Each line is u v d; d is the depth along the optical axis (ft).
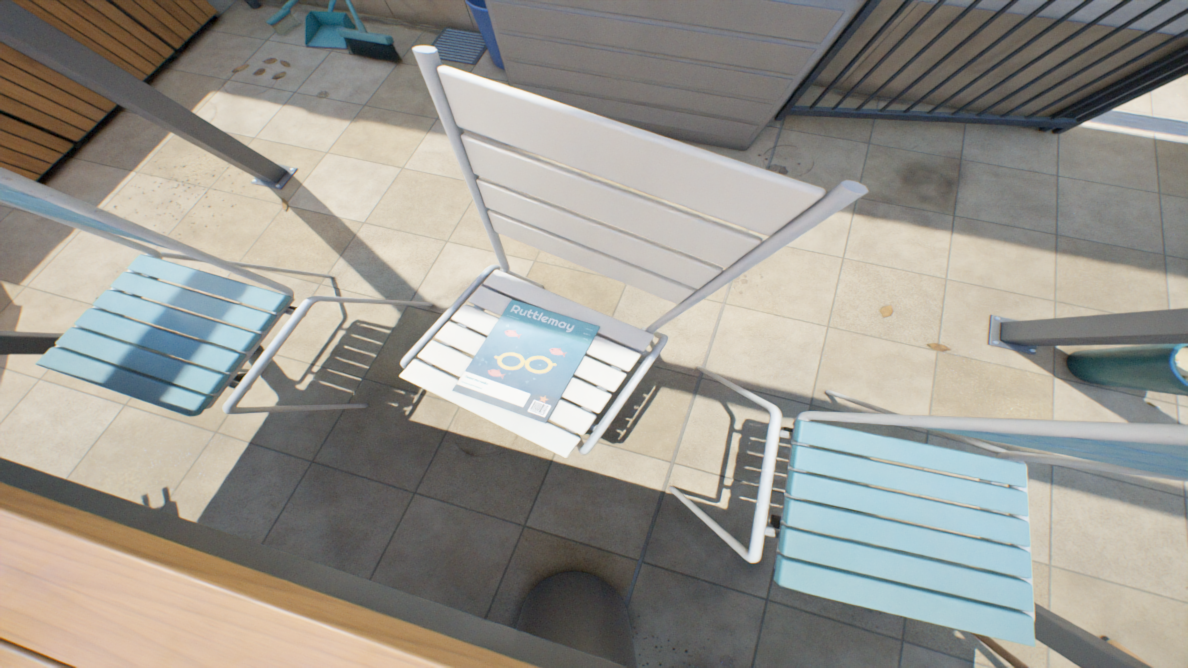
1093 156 3.782
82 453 3.063
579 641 2.034
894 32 3.420
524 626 2.287
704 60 2.915
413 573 2.724
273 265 3.599
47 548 0.713
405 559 2.755
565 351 1.772
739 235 0.834
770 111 3.274
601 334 1.826
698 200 0.780
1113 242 3.461
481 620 0.844
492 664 0.667
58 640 0.664
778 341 3.229
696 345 3.235
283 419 3.113
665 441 2.982
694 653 2.530
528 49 3.241
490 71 4.386
